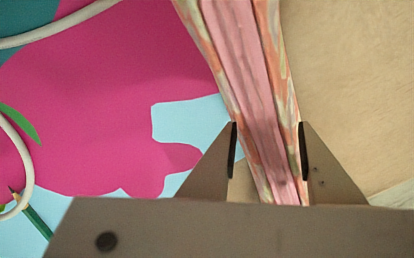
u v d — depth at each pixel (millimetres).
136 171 241
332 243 87
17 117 209
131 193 256
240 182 253
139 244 93
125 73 191
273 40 118
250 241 90
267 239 90
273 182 155
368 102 208
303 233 90
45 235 278
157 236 95
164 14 170
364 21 175
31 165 230
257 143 139
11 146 224
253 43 110
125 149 228
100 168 239
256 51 112
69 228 100
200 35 106
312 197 129
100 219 102
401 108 211
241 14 104
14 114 208
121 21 172
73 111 207
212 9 103
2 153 228
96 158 233
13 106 204
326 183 131
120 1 166
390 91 203
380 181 254
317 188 130
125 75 192
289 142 138
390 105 210
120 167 239
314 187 130
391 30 179
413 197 1769
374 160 240
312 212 95
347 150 234
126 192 255
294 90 202
